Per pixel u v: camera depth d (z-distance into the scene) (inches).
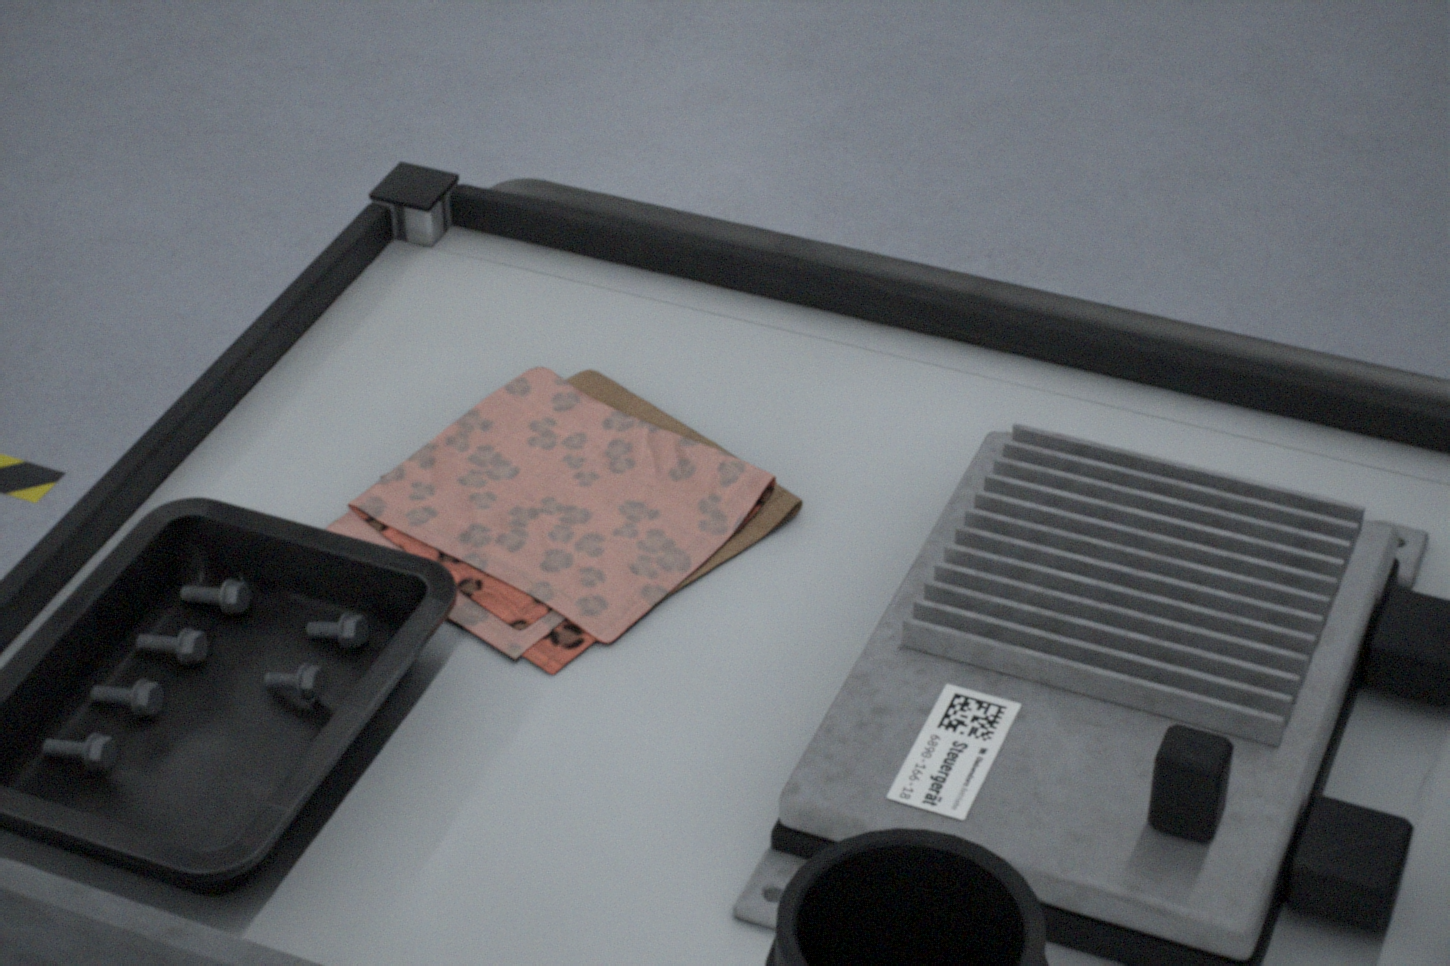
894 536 41.13
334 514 41.71
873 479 42.24
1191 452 42.68
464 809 36.64
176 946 32.68
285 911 35.21
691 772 37.15
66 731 37.77
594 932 34.85
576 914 35.10
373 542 40.96
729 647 39.17
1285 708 35.82
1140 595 37.44
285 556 39.55
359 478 42.42
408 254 47.44
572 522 40.94
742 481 41.21
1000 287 47.98
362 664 38.83
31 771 37.15
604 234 46.80
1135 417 43.43
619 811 36.57
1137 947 33.96
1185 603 37.29
